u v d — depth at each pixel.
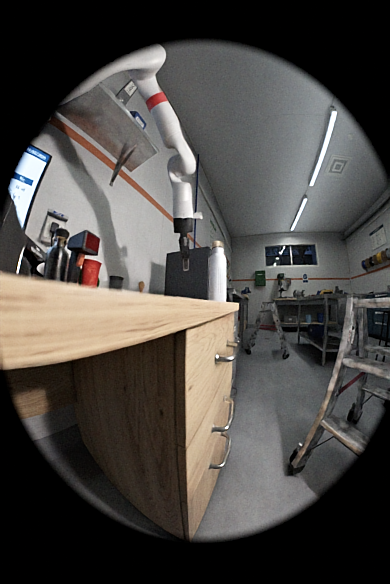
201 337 0.197
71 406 0.399
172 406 0.154
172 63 0.579
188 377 0.155
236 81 0.767
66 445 0.298
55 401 0.264
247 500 0.255
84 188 0.488
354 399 0.553
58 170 0.333
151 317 0.074
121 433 0.205
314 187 2.009
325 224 3.046
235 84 0.804
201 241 2.063
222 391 0.348
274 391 1.009
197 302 0.137
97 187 0.558
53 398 0.260
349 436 0.193
